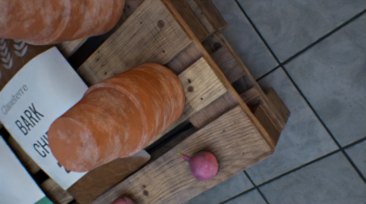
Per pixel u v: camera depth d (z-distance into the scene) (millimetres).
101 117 599
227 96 820
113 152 618
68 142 594
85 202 1068
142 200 997
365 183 1031
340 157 1032
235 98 814
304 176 1093
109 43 875
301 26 960
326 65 967
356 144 1005
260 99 919
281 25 979
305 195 1112
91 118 587
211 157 819
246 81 940
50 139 609
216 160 833
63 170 951
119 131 617
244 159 830
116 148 620
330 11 923
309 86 1002
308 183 1095
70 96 884
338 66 956
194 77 814
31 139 940
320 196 1094
